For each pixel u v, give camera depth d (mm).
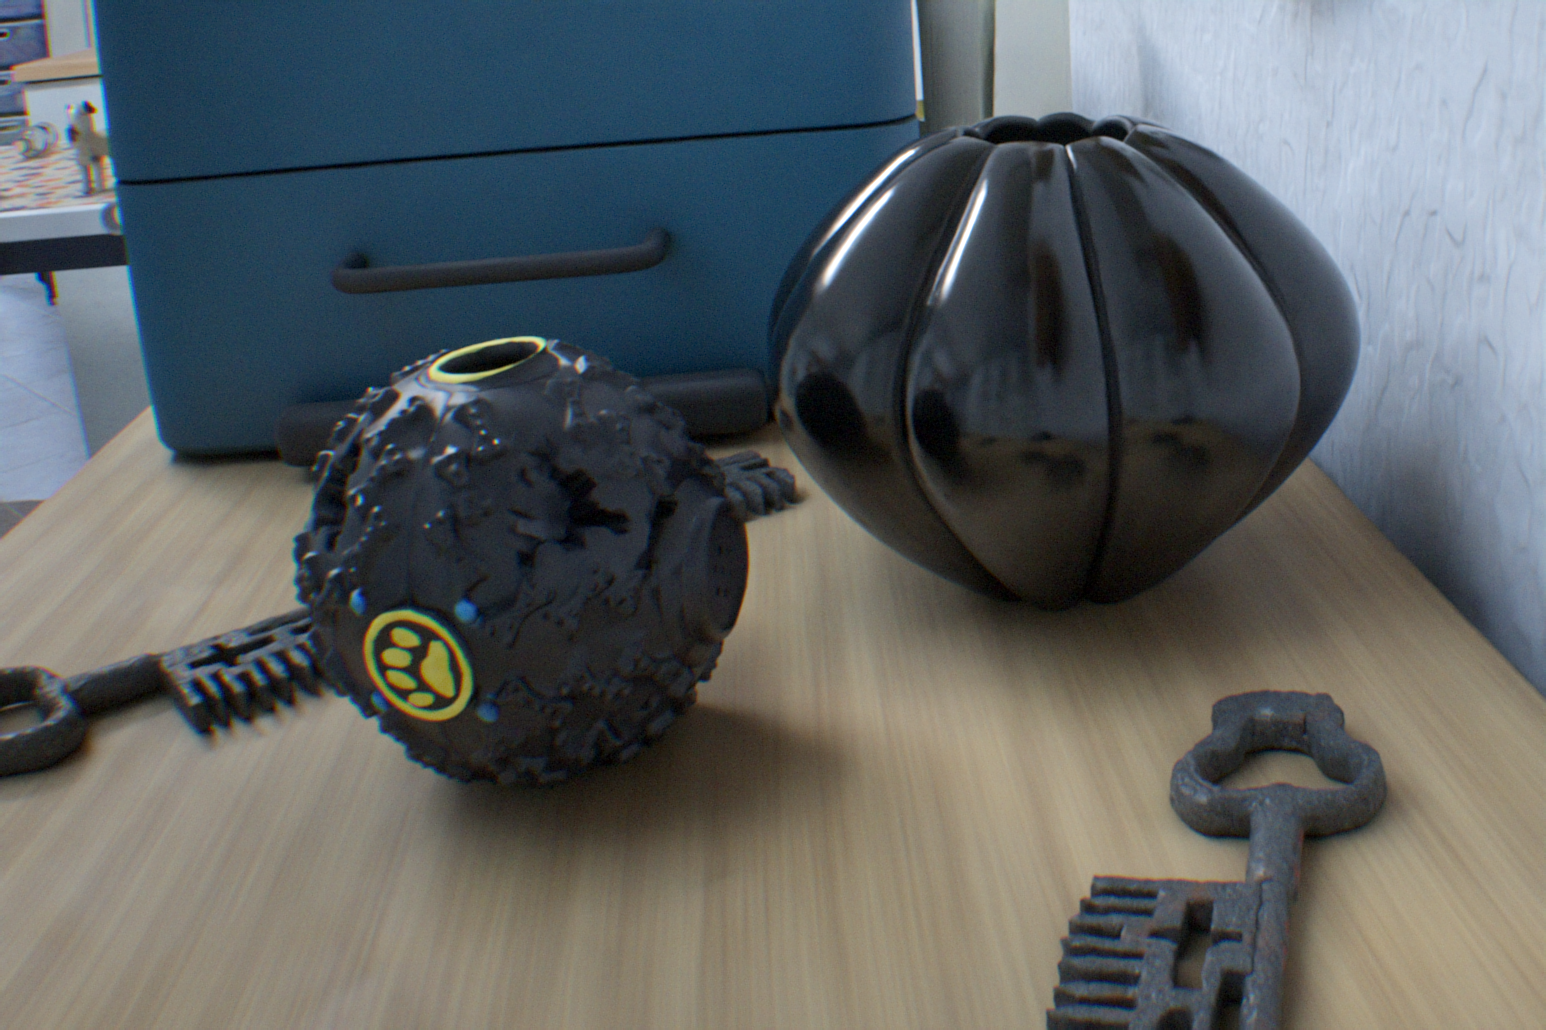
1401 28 506
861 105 616
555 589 318
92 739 359
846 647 438
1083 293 399
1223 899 305
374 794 348
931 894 322
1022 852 338
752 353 623
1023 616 458
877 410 399
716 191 606
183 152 542
